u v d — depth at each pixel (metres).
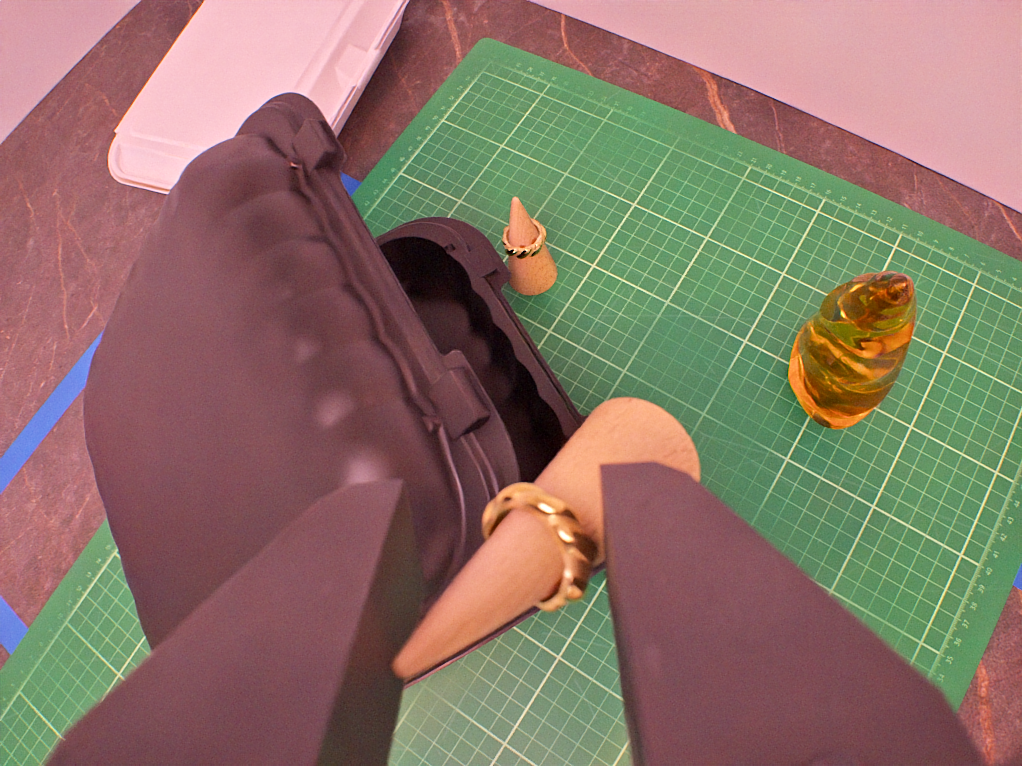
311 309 0.227
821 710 0.073
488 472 0.208
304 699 0.082
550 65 0.484
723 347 0.394
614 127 0.458
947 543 0.341
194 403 0.257
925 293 0.388
